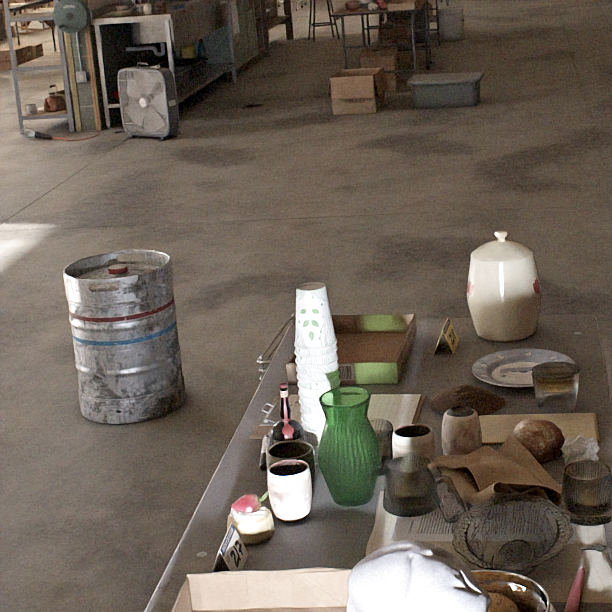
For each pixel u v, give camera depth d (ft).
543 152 28.405
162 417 15.359
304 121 34.373
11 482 13.905
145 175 29.039
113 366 15.097
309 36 53.120
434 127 32.208
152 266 15.791
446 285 19.576
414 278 20.038
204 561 6.979
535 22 53.366
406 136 31.324
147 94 33.252
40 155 32.314
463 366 9.500
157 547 12.276
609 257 20.385
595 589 6.427
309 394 7.947
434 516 7.283
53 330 18.820
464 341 10.012
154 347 15.213
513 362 9.447
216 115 36.331
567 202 23.962
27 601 11.485
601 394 8.811
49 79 46.630
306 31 56.300
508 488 7.085
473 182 26.080
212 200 26.174
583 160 27.335
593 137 29.608
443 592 5.160
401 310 18.580
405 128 32.355
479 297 9.870
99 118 35.181
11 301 20.371
